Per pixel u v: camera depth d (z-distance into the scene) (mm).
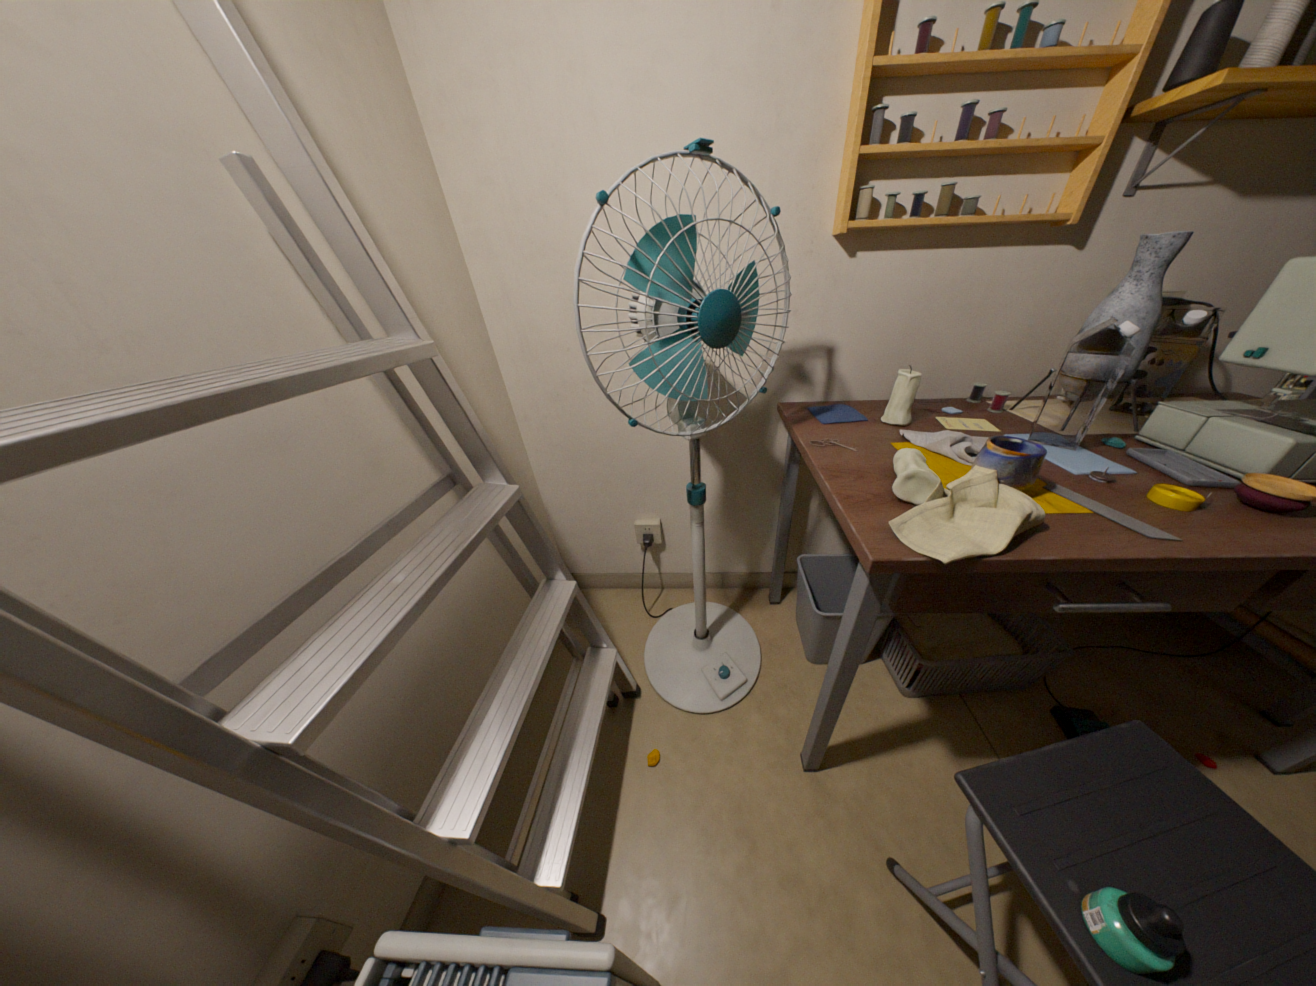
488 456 574
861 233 733
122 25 313
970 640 963
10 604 209
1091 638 1077
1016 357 854
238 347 396
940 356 859
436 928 633
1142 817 400
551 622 637
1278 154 641
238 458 395
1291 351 463
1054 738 852
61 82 282
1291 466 476
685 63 610
